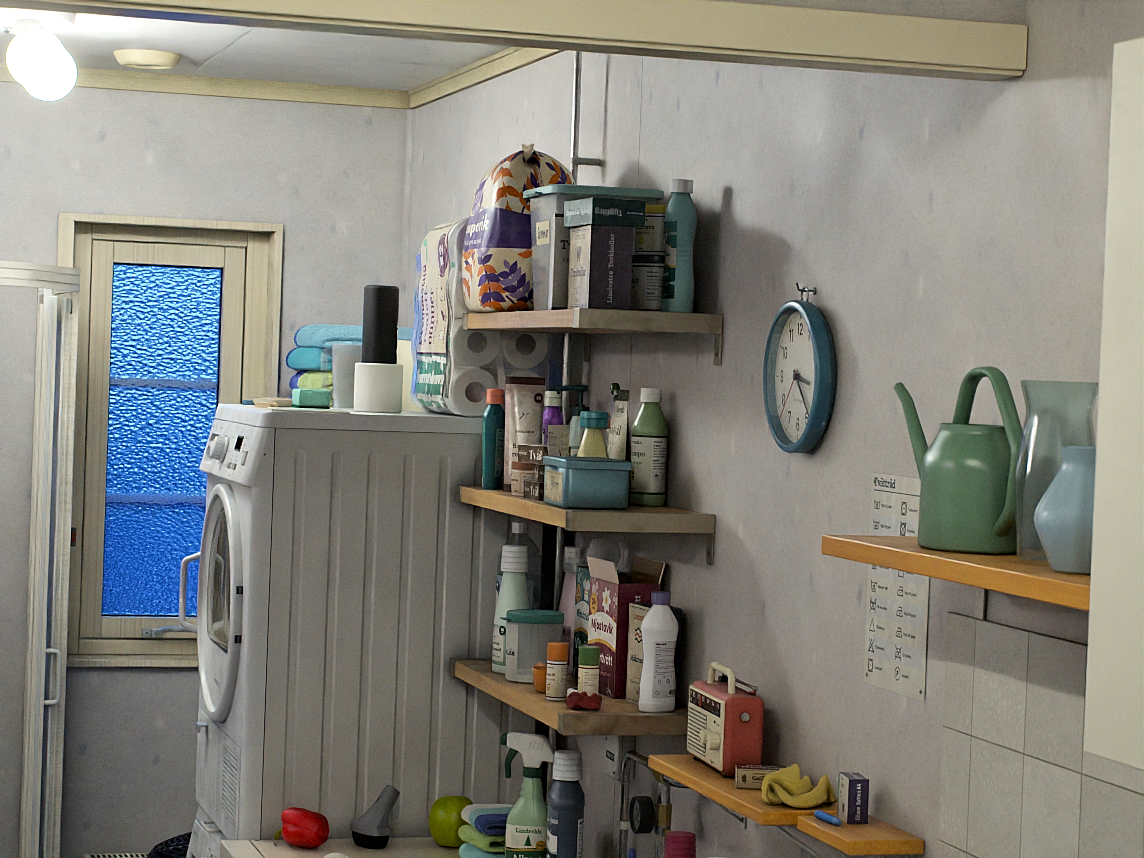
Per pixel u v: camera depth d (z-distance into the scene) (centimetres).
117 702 643.4
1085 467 275.7
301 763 491.6
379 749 495.8
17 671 636.3
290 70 621.5
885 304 362.7
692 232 430.0
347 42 562.4
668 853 404.4
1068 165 310.7
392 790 487.2
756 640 408.2
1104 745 229.2
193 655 656.6
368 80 636.8
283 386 652.4
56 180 634.9
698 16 309.7
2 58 620.5
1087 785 299.8
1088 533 273.5
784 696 395.8
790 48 313.2
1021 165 322.9
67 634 648.3
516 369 529.3
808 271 391.4
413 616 496.8
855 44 315.5
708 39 310.2
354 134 655.2
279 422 488.1
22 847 597.7
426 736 498.3
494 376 511.5
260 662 488.7
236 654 494.9
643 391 449.1
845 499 374.7
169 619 656.2
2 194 631.4
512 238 471.7
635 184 476.3
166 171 642.3
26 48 514.9
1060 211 312.3
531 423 480.2
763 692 404.5
